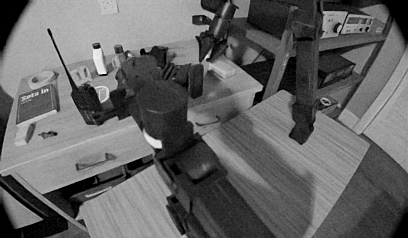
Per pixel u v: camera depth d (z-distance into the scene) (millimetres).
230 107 726
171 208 343
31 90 637
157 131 237
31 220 778
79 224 755
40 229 988
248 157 579
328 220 1147
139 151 638
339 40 913
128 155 625
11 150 447
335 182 528
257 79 1062
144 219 437
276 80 839
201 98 641
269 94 899
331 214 1175
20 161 427
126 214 442
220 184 226
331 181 530
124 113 337
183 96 232
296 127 587
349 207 1208
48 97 589
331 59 1317
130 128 537
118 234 409
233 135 640
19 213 709
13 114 544
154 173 525
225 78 710
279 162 572
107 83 678
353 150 617
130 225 425
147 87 238
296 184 521
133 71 252
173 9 864
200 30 1007
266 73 1118
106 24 767
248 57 1316
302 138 610
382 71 1361
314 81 503
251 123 685
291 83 1054
